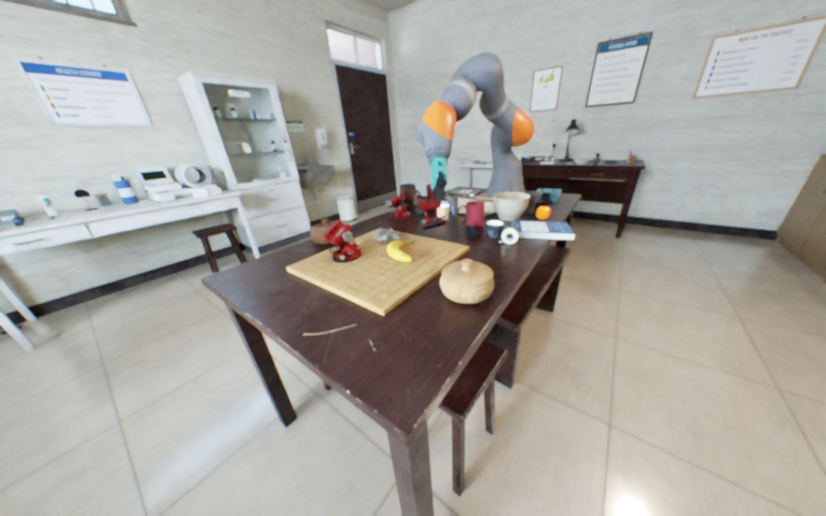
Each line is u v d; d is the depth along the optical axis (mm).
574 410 1115
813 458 915
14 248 1515
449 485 899
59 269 2019
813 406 1078
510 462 952
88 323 1878
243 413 1181
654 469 910
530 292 1174
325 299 667
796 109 2201
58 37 1806
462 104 1024
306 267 804
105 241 2176
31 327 1869
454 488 871
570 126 2855
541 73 3118
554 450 980
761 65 2215
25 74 1730
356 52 3732
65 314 2001
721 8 2229
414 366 458
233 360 1479
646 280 2012
